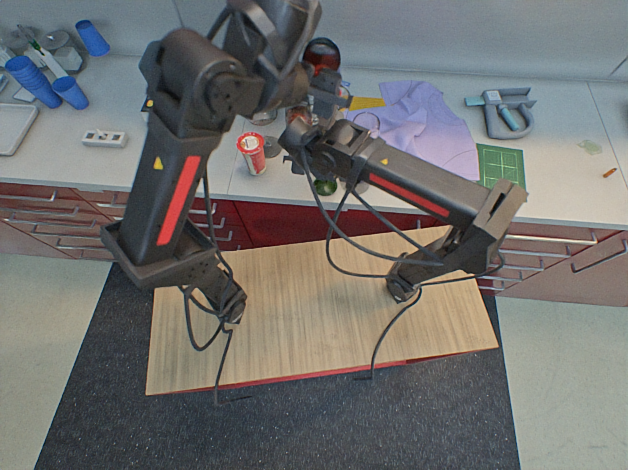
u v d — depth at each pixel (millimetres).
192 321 779
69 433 1415
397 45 1014
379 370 1514
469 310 785
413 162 445
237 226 1098
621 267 1109
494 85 1053
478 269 452
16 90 1062
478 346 749
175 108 288
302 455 1374
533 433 1401
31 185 968
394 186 454
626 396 1459
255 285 816
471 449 1378
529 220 859
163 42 282
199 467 1359
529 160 923
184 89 278
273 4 289
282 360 739
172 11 984
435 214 444
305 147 527
